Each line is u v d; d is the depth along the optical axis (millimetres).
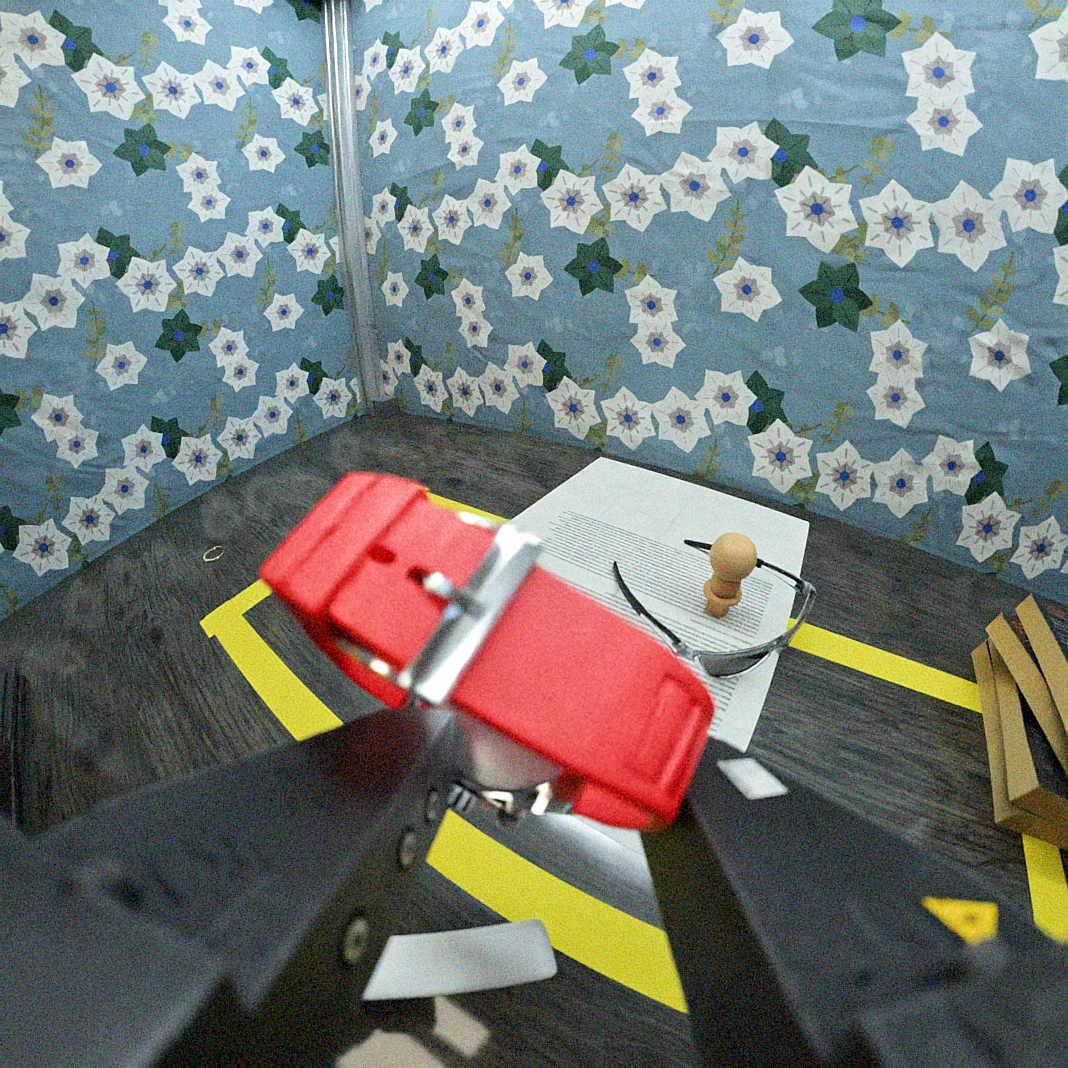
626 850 187
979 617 287
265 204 466
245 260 486
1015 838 127
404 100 424
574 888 170
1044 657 160
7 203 183
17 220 200
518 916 158
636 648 53
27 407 288
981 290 227
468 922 155
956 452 316
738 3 191
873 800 181
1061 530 257
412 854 56
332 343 696
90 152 229
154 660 283
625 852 186
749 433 466
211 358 508
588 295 487
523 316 554
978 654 244
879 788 186
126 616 328
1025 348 221
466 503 494
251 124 374
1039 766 127
